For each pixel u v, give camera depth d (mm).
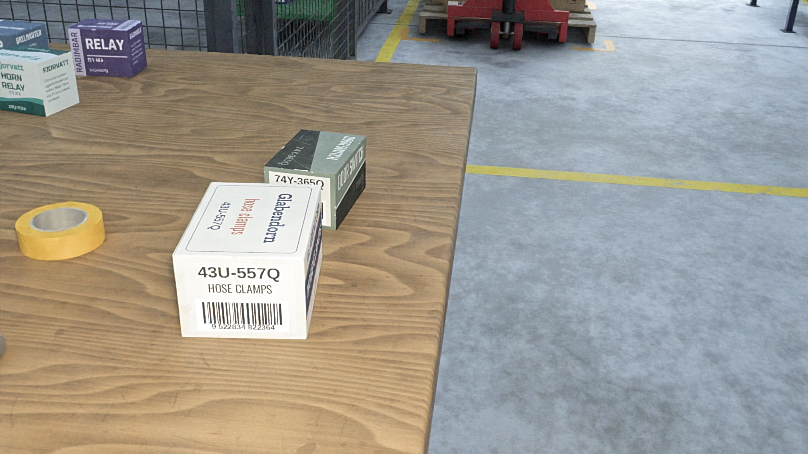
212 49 2243
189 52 1125
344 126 869
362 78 1034
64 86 889
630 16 5363
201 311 500
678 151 3120
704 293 2164
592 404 1734
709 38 4857
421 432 436
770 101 3742
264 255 485
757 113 3575
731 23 5262
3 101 881
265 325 505
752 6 5809
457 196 715
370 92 981
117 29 986
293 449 421
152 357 489
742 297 2151
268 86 992
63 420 436
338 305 548
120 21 1024
